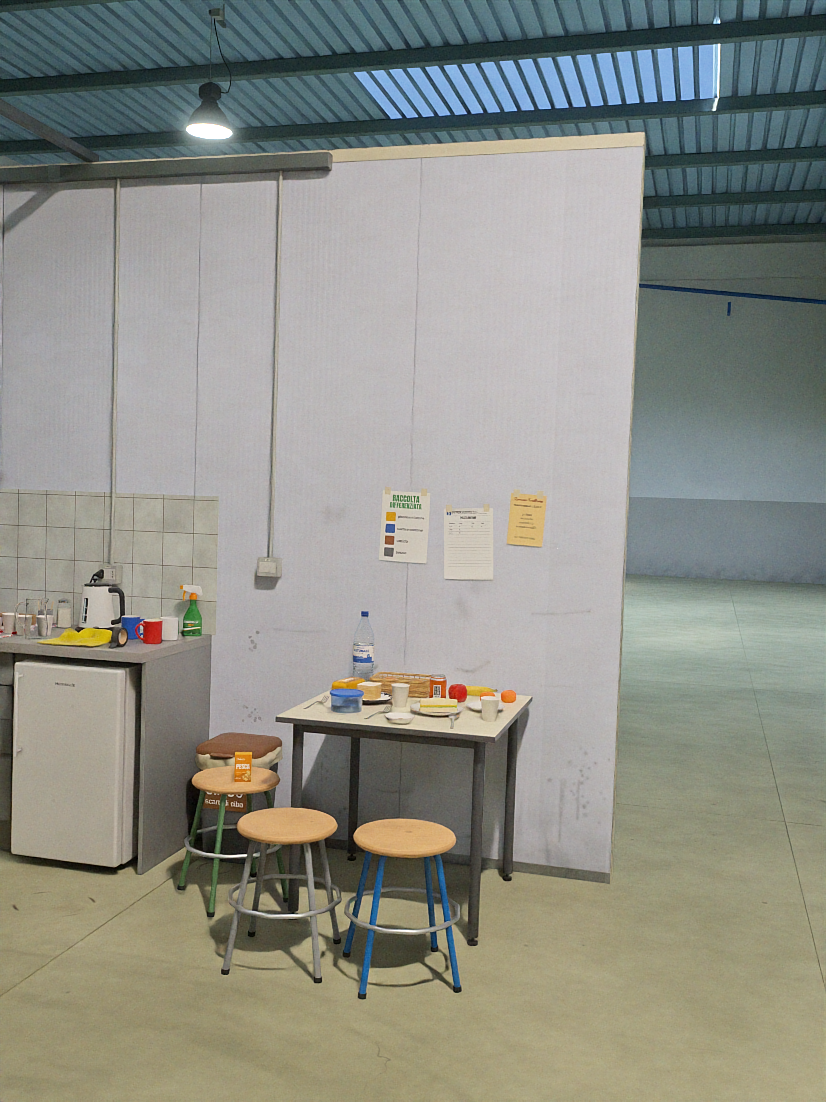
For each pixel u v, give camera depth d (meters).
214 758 4.437
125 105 16.243
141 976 3.438
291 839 3.419
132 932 3.771
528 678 4.456
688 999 3.409
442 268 4.475
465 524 4.495
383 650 4.618
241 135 16.960
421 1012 3.259
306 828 3.515
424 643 4.568
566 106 15.585
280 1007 3.262
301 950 3.667
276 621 4.744
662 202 19.934
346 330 4.598
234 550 4.782
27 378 5.020
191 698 4.667
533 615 4.439
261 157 4.612
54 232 4.948
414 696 4.289
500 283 4.414
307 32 13.388
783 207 20.679
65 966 3.493
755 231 21.791
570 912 4.085
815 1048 3.134
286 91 15.373
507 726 3.868
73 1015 3.175
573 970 3.586
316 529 4.675
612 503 4.333
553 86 14.852
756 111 15.038
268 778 4.104
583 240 4.317
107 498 4.932
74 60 14.551
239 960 3.575
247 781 4.047
